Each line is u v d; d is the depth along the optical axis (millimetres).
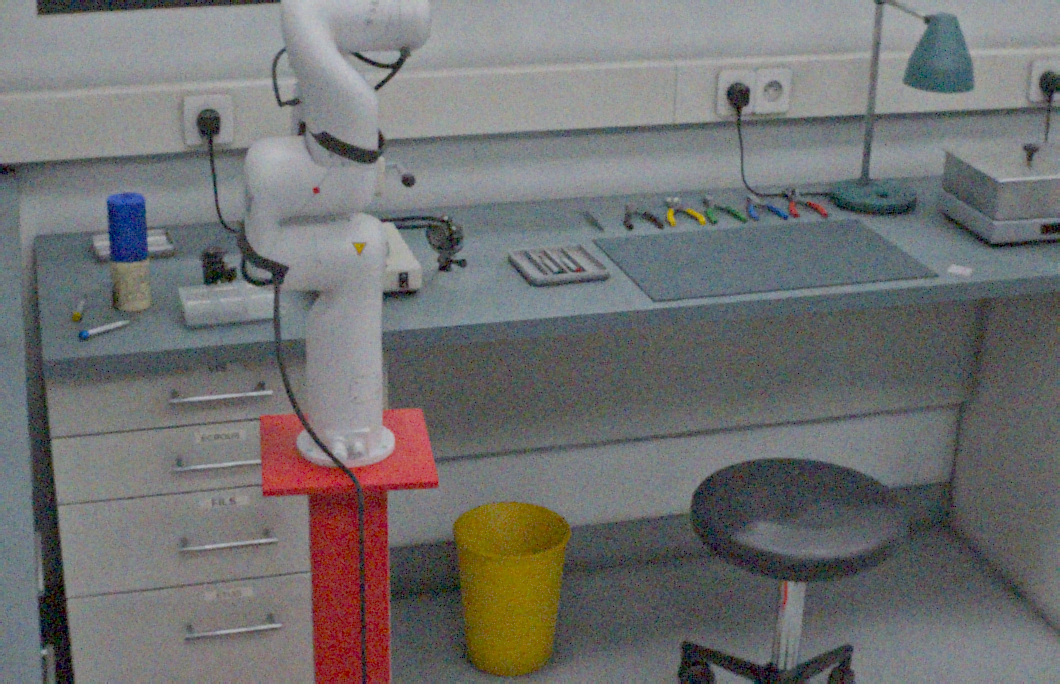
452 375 3240
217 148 2951
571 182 3208
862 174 3247
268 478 2188
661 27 3143
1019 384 3400
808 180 3341
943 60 2888
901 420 3609
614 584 3471
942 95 3296
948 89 2895
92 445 2571
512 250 2887
